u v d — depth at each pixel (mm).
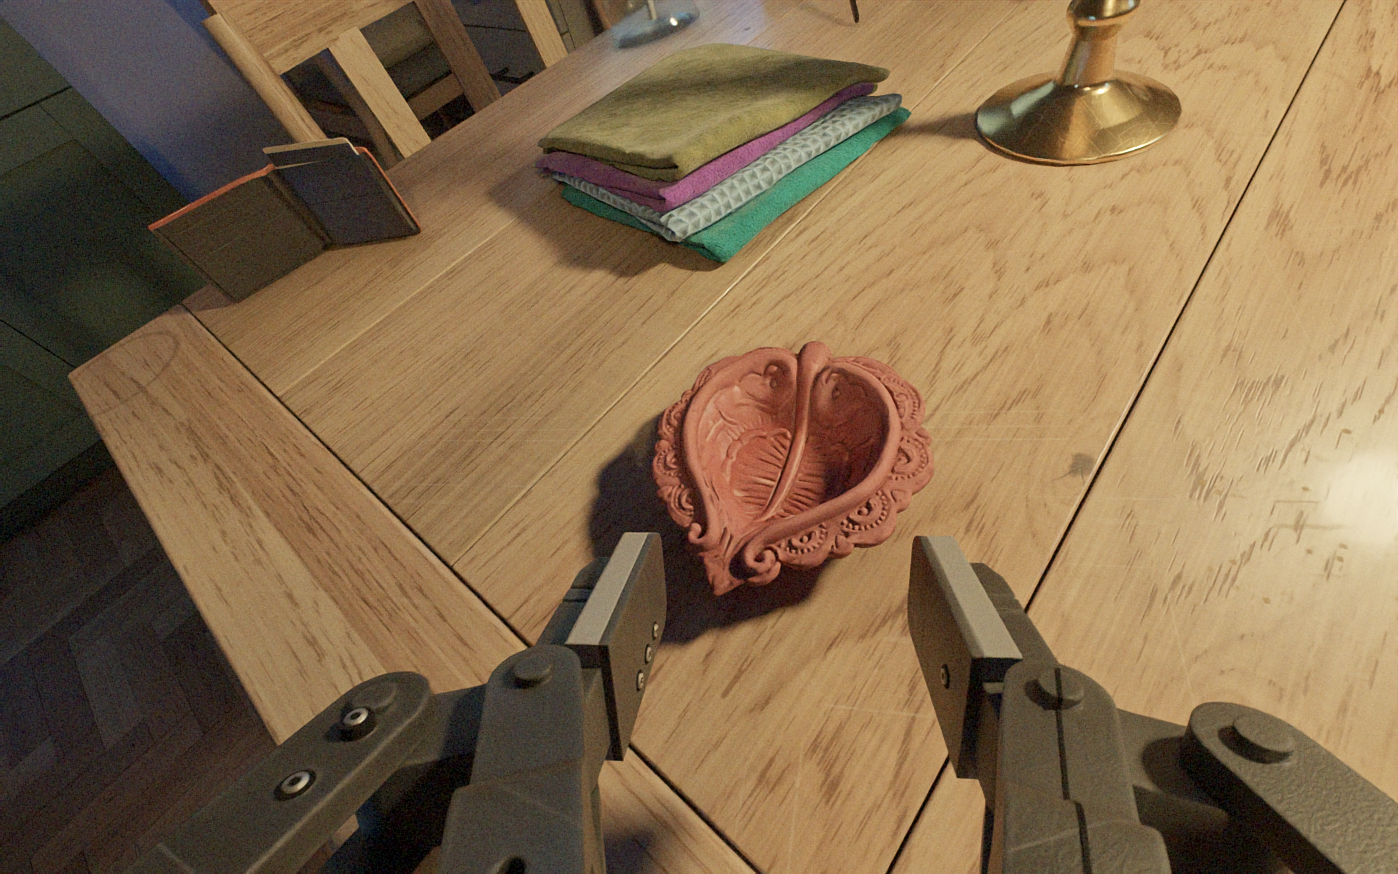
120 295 1369
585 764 63
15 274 1234
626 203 286
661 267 281
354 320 307
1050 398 194
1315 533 153
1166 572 155
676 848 140
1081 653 147
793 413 199
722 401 199
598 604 93
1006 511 173
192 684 1080
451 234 342
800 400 196
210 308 347
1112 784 58
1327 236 211
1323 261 205
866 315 234
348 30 535
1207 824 62
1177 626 147
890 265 249
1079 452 180
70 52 1425
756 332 241
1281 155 241
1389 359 178
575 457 220
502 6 1162
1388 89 252
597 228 313
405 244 346
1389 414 168
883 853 131
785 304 247
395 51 1404
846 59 375
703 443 191
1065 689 69
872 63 364
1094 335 205
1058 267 228
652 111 307
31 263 1245
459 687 175
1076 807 51
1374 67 263
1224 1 323
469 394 254
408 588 200
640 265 285
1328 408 173
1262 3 314
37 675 1166
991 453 186
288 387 284
